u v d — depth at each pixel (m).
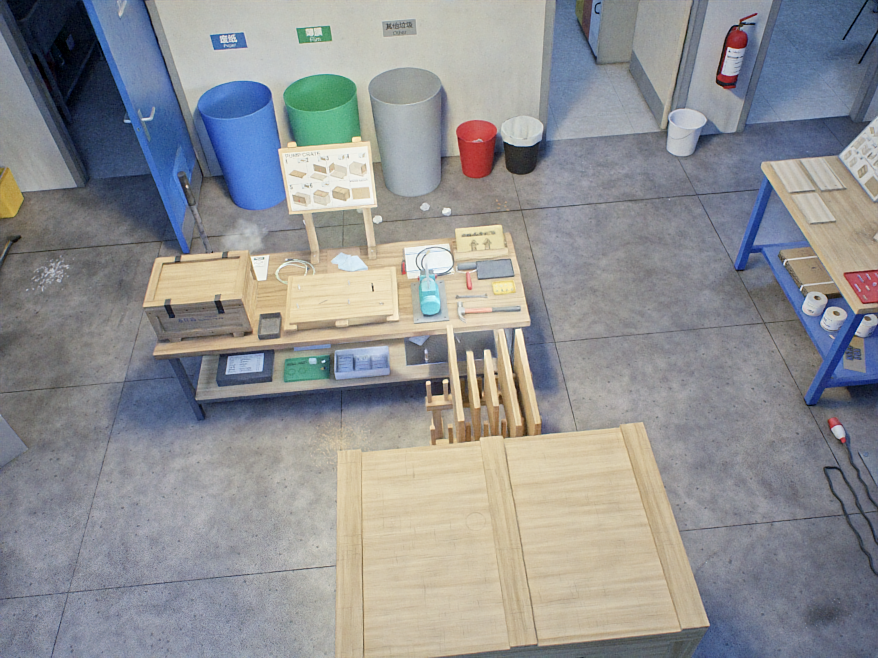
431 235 5.191
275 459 3.980
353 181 3.737
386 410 4.173
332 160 3.678
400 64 5.245
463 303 3.853
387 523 2.676
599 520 2.652
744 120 5.826
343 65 5.213
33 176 5.647
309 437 4.069
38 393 4.357
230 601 3.457
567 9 7.509
